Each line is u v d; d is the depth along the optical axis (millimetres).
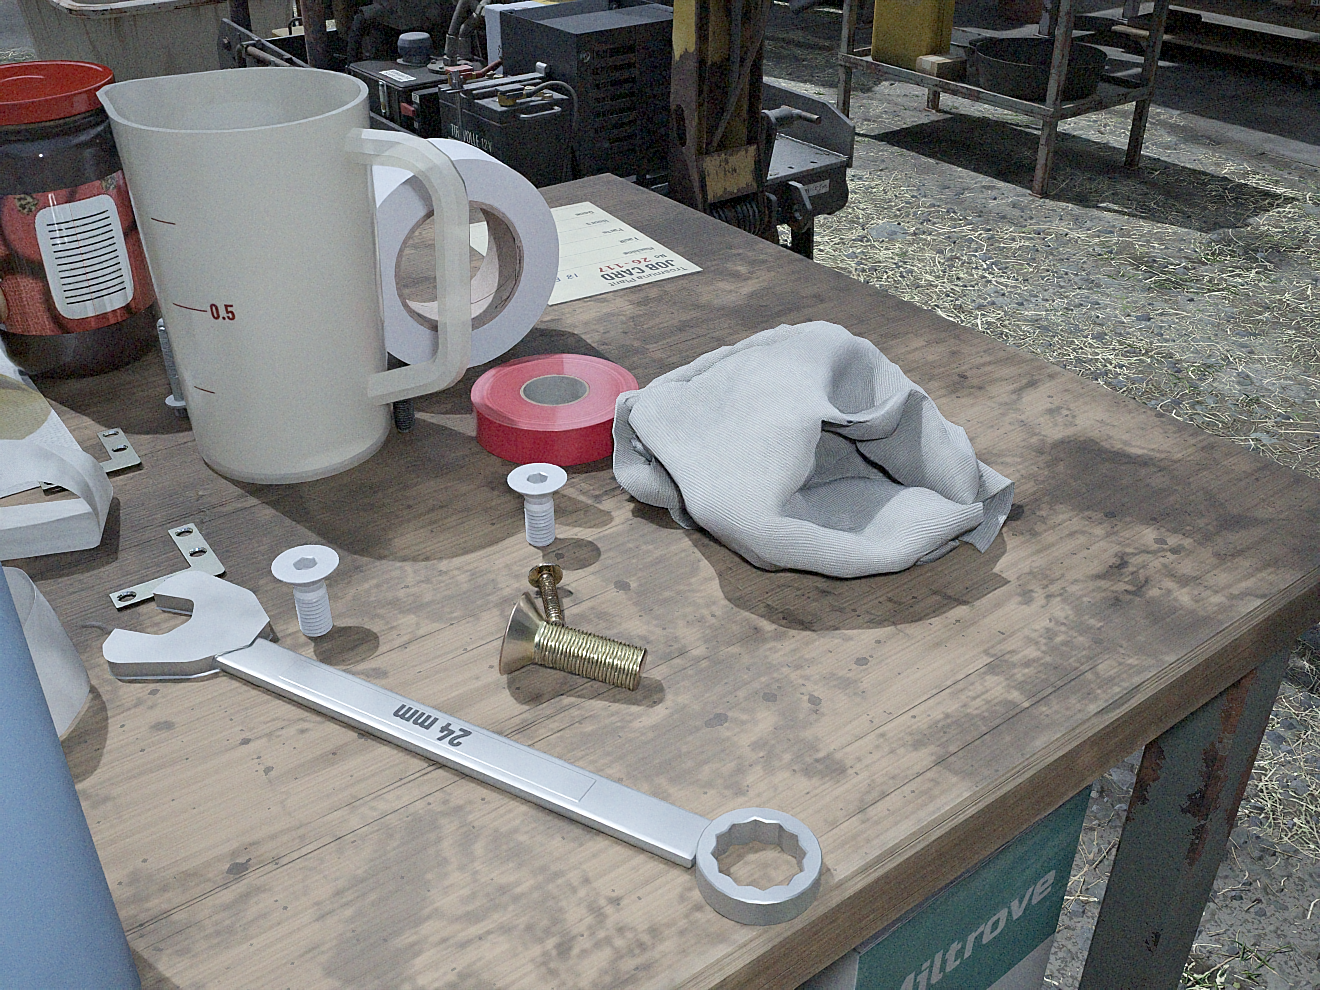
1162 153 3856
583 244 819
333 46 2889
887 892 392
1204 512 549
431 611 490
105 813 399
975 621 484
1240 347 2681
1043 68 3455
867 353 561
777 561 475
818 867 368
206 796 406
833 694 448
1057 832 633
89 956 289
